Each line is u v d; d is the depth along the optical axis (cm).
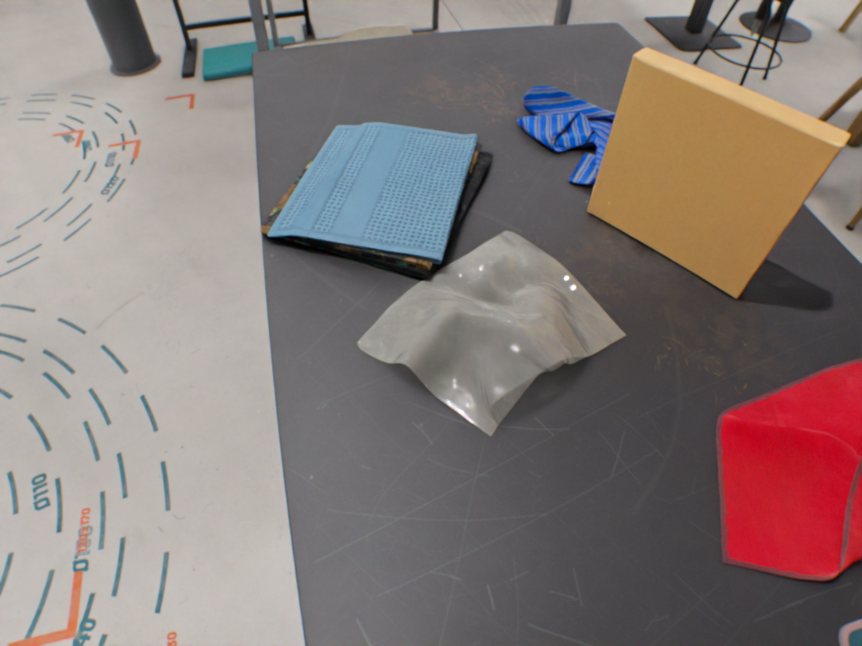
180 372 136.9
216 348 141.8
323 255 58.9
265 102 78.1
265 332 145.4
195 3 282.4
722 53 260.0
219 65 228.9
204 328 145.7
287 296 55.2
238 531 112.8
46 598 102.3
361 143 67.5
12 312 147.4
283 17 241.0
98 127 205.9
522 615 37.4
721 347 52.5
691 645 36.1
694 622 37.0
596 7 288.3
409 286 56.4
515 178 67.8
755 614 37.3
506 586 38.7
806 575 38.7
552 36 94.2
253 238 167.4
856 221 175.6
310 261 58.3
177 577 106.2
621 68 87.6
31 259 160.5
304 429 46.2
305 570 39.0
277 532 113.0
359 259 57.9
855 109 231.2
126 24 216.6
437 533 41.1
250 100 217.7
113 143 199.0
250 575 107.2
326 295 55.4
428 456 45.0
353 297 55.3
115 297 151.7
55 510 113.4
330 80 82.2
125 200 178.1
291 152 70.3
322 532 40.9
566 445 45.8
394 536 40.9
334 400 48.1
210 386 134.7
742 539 40.6
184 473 120.3
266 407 131.6
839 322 54.8
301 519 41.4
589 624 37.0
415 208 60.0
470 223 62.5
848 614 37.3
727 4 302.7
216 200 178.3
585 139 71.1
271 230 59.2
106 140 200.2
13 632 98.4
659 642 36.2
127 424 127.2
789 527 41.2
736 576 39.0
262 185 66.0
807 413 47.4
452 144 67.7
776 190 46.4
